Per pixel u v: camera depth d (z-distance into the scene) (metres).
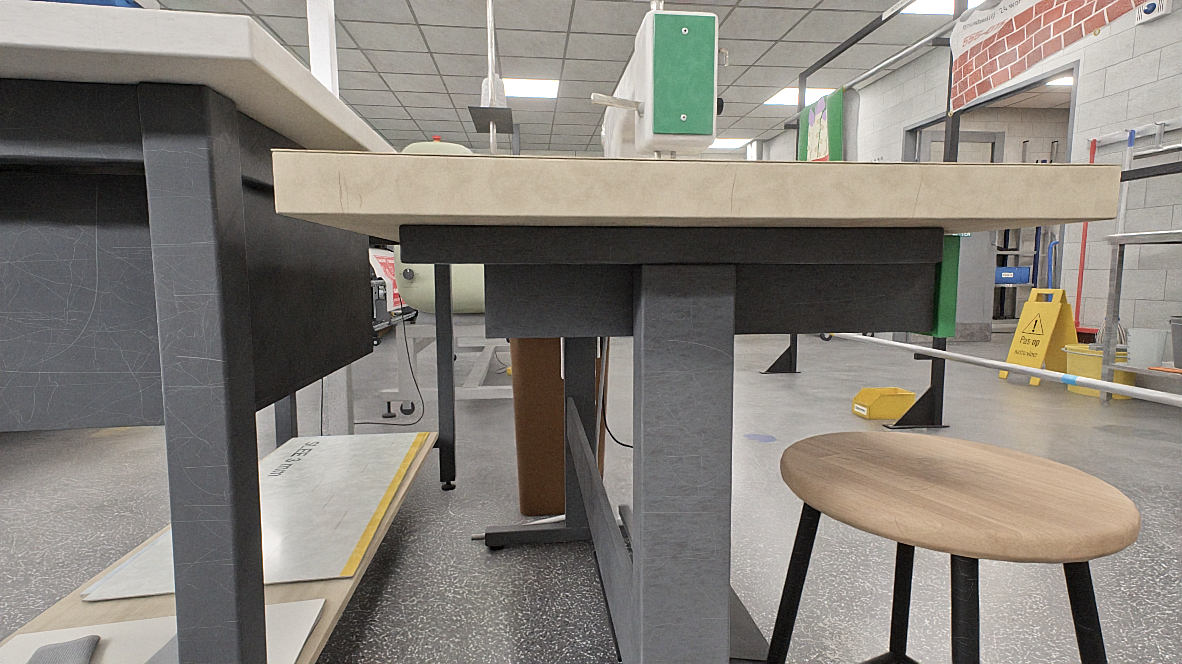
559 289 0.519
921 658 1.116
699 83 0.753
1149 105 3.531
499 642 1.157
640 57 0.785
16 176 0.525
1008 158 7.320
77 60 0.421
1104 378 3.197
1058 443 2.495
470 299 2.826
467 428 2.723
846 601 1.301
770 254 0.487
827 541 1.584
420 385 3.760
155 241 0.473
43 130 0.466
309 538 1.149
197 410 0.489
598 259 0.470
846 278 0.549
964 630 0.541
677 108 0.753
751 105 6.998
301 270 0.729
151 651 0.814
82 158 0.471
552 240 0.465
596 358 1.698
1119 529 0.524
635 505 0.519
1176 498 1.911
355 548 1.106
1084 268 3.921
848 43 3.428
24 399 0.542
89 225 0.535
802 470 0.662
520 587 1.355
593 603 1.289
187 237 0.475
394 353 5.244
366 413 3.023
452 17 4.579
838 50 3.536
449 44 5.115
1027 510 0.556
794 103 6.905
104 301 0.542
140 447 2.470
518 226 0.462
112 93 0.469
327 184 0.376
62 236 0.533
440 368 1.910
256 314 0.608
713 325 0.487
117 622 0.902
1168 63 3.435
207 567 0.501
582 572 1.420
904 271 0.555
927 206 0.424
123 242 0.539
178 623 0.503
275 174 0.372
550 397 1.698
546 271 0.516
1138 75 3.592
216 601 0.505
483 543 1.573
